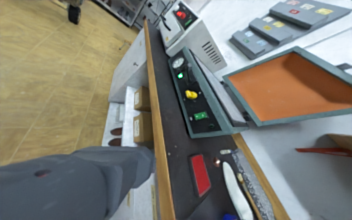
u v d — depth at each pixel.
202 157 0.284
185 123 0.338
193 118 0.299
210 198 0.239
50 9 1.110
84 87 0.931
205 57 0.627
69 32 1.127
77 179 0.056
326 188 0.414
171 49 0.539
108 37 1.583
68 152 0.649
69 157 0.069
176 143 0.256
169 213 0.171
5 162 0.488
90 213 0.051
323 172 0.429
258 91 0.603
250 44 0.732
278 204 0.466
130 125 0.567
